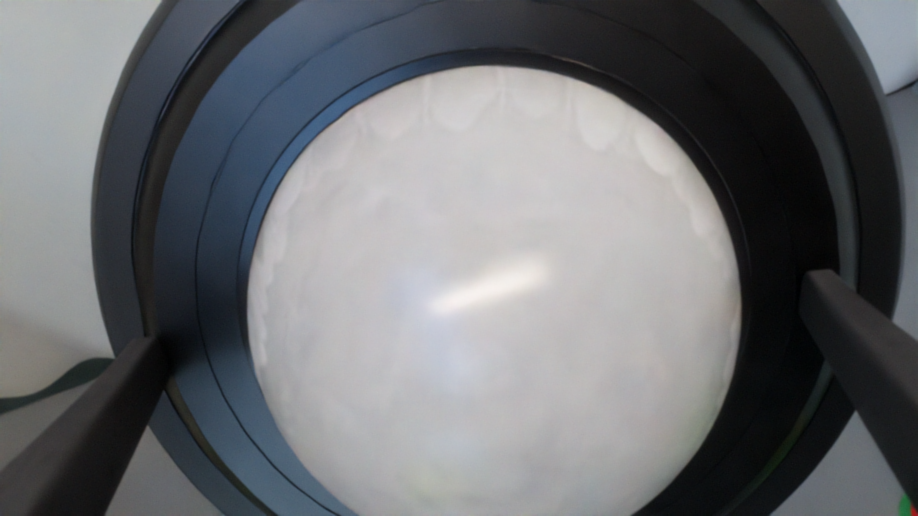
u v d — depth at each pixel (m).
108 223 0.106
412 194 0.074
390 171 0.076
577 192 0.073
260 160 0.096
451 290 0.070
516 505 0.076
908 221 0.422
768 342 0.101
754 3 0.093
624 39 0.089
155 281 0.102
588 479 0.075
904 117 0.450
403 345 0.071
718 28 0.088
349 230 0.075
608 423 0.073
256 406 0.107
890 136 0.098
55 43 0.203
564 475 0.074
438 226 0.072
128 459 0.093
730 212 0.094
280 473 0.111
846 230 0.097
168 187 0.097
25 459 0.081
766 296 0.099
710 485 0.109
